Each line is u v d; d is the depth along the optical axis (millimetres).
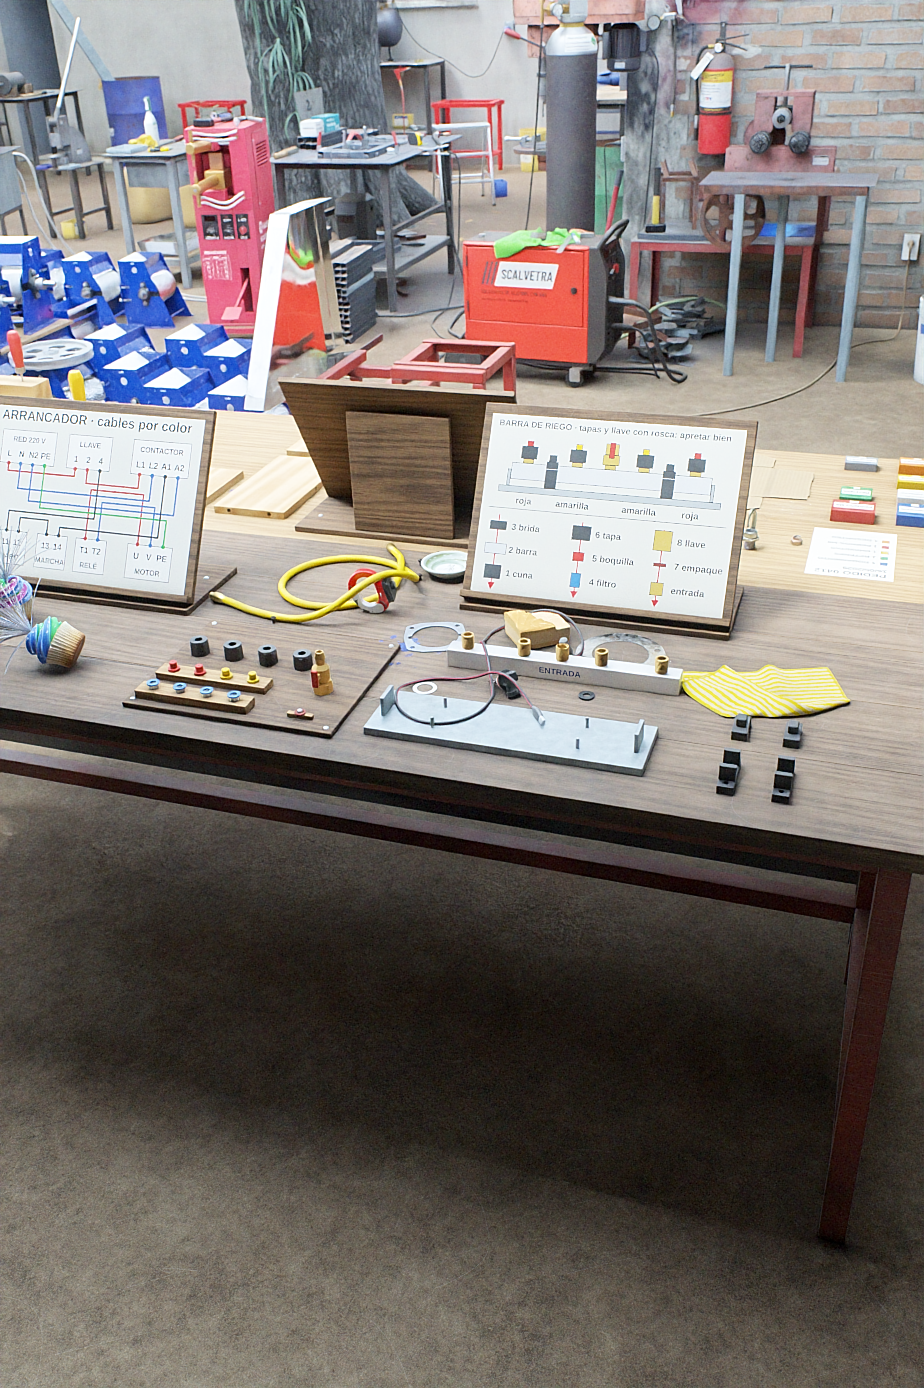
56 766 2827
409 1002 2407
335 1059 2288
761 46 6100
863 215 5403
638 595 2028
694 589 2002
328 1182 2056
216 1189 2052
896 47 5923
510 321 5775
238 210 6598
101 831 2928
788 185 5439
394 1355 1795
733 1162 2061
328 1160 2094
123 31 13020
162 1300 1883
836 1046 2271
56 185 12329
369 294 6873
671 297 6587
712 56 6050
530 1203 2007
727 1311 1835
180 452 2142
